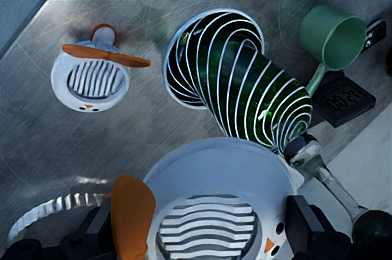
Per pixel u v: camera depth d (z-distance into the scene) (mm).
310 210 144
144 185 139
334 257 108
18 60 338
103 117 424
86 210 507
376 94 647
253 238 187
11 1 698
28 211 462
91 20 347
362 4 490
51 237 511
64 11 330
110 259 103
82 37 354
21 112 373
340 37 486
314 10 450
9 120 372
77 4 332
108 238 137
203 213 175
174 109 462
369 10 503
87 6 337
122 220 135
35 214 448
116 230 135
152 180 169
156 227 155
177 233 175
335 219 660
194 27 395
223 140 167
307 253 104
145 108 442
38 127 393
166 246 175
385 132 674
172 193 151
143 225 146
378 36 526
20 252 112
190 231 177
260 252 167
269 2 423
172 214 167
